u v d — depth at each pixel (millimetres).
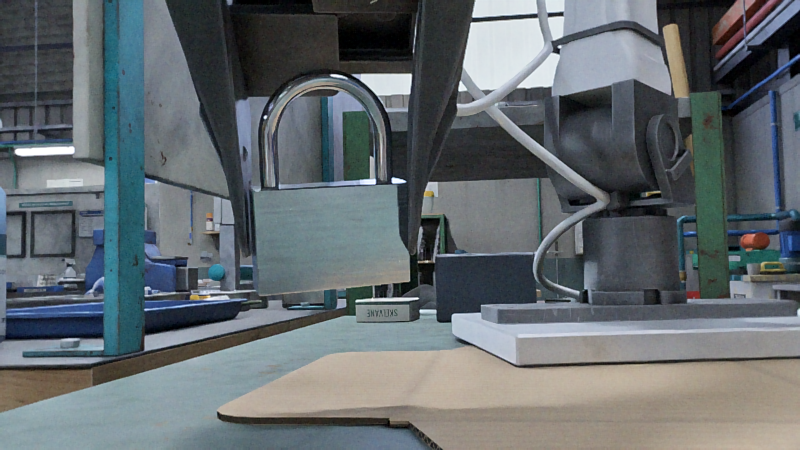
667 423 243
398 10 287
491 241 7671
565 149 491
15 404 500
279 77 318
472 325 515
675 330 401
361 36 326
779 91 6191
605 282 490
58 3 8763
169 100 657
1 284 637
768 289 4796
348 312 1092
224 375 412
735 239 7370
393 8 286
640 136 463
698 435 225
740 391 303
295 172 1061
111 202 541
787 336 405
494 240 7668
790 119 5992
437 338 616
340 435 249
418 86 271
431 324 789
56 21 8747
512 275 808
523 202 7653
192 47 261
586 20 492
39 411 312
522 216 7646
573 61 496
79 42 530
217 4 254
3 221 643
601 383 331
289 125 1038
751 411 261
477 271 813
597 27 484
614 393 304
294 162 1057
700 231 1036
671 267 487
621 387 319
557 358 393
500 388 323
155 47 634
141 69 582
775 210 6366
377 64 323
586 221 507
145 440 249
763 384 320
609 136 469
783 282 4787
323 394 318
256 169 889
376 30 323
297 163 1073
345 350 534
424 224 7770
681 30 7800
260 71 314
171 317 808
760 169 6692
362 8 285
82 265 5416
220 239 1852
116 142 543
